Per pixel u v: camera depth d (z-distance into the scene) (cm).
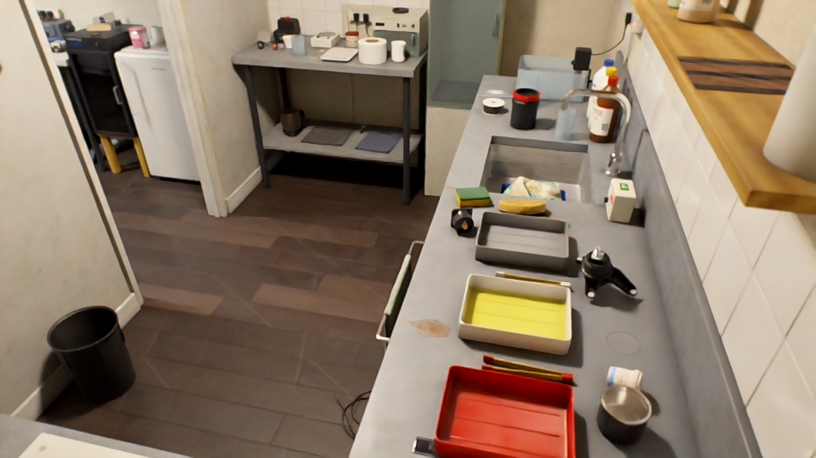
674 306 116.8
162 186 352.6
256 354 231.5
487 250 136.9
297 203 335.5
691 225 117.9
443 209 160.4
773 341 76.7
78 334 211.3
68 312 214.0
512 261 137.0
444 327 119.2
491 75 263.9
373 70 287.2
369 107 359.7
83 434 107.8
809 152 50.9
